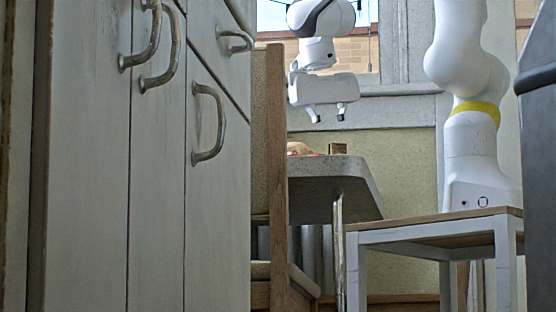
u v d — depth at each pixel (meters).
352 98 3.400
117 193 1.432
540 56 1.840
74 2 1.299
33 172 1.202
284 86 2.753
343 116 3.383
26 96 1.183
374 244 2.742
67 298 1.245
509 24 4.031
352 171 3.017
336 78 3.381
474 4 2.848
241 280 2.167
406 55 4.032
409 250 2.893
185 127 1.787
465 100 2.868
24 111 1.177
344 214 3.550
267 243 3.810
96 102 1.364
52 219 1.209
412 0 4.067
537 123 1.833
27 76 1.188
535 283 1.806
